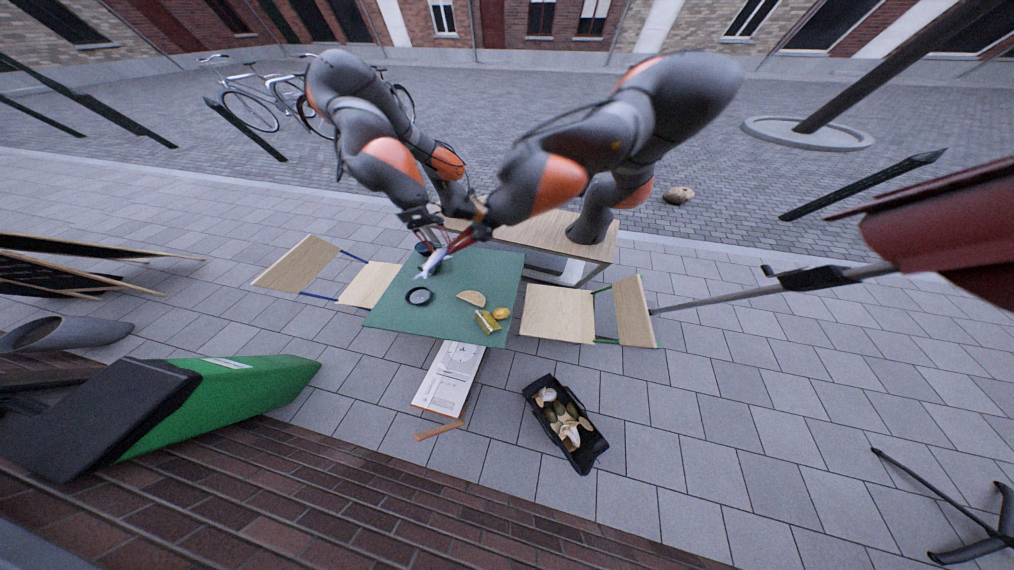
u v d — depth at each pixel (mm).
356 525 655
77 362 1223
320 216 2176
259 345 1340
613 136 322
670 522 876
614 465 986
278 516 632
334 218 2155
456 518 754
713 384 1198
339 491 760
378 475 872
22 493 552
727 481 952
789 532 859
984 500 914
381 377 1223
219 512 608
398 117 616
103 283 1369
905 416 1102
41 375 1079
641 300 712
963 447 1024
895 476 961
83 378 1192
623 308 794
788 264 1759
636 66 370
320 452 931
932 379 1212
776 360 1279
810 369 1247
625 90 341
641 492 930
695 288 1609
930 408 1124
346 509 699
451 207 383
